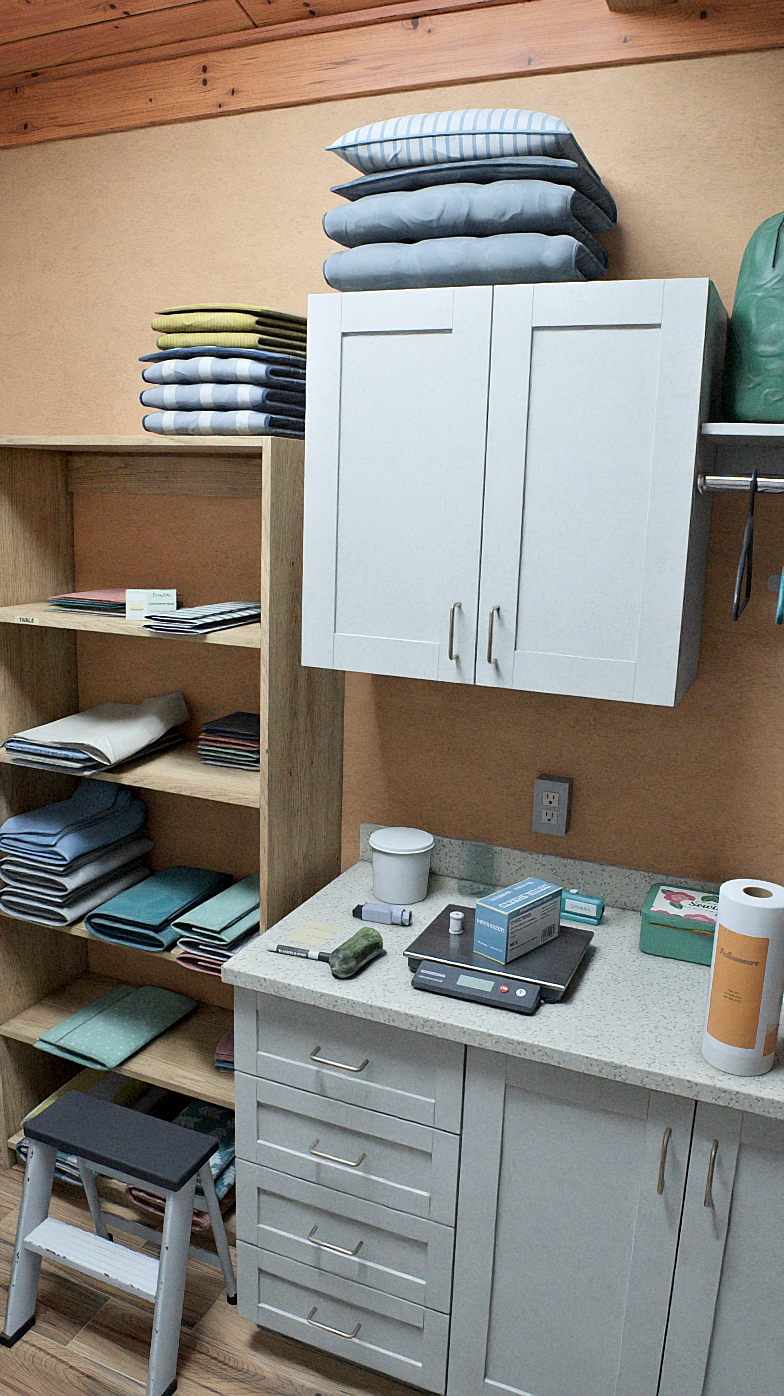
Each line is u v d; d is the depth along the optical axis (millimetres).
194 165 2204
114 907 2221
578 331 1632
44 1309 2079
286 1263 1892
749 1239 1521
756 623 1906
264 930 2056
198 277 2248
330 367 1807
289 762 2067
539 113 1633
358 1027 1729
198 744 2417
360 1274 1825
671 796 2029
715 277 1827
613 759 2063
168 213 2250
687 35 1754
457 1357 1772
